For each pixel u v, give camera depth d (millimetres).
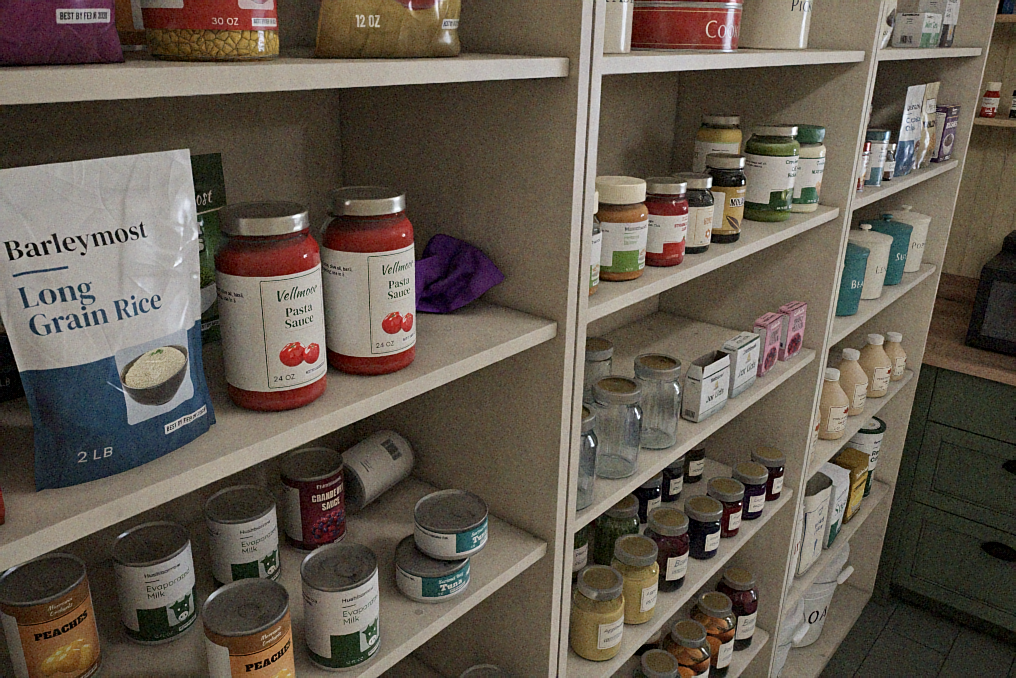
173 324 608
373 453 1088
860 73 1487
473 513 948
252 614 733
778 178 1403
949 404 2483
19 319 533
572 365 954
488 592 957
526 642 1109
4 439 645
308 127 1048
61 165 537
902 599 2827
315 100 1046
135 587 822
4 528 534
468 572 941
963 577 2595
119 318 571
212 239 824
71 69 481
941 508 2577
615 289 1048
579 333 949
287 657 750
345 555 837
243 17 589
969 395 2440
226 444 645
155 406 602
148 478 595
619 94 1561
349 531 1044
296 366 689
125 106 868
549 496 1010
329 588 782
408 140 1010
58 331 546
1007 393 2372
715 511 1513
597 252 999
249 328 669
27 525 537
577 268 913
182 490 607
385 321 756
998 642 2636
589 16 820
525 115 886
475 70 734
